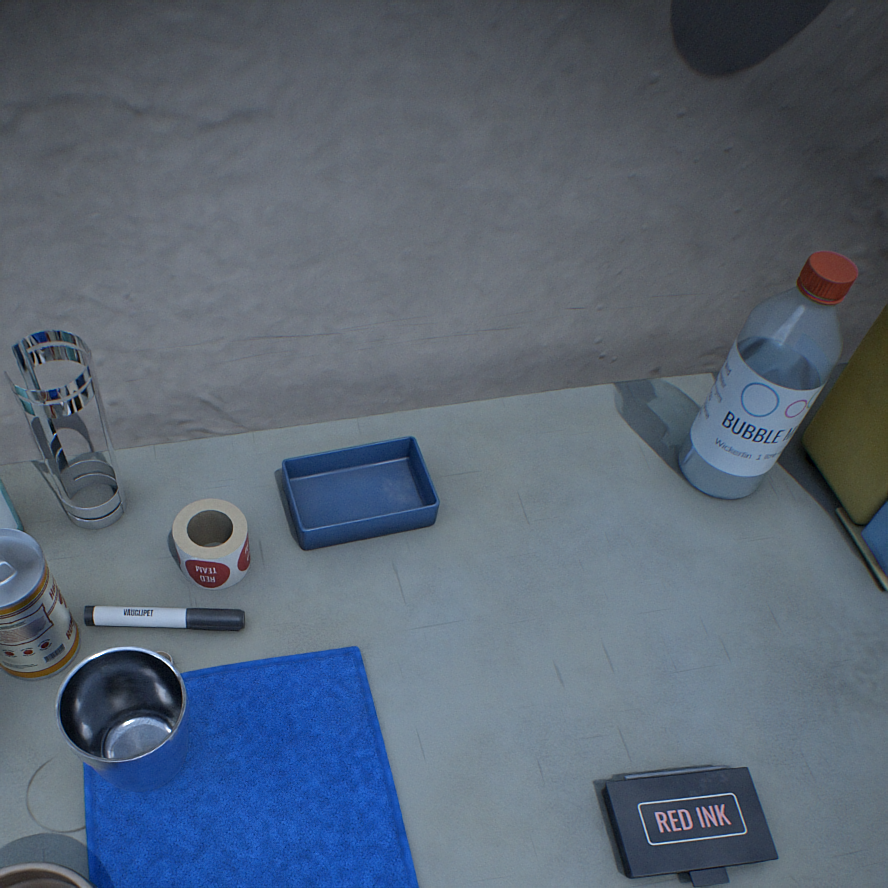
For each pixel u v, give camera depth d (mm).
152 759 568
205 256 694
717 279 799
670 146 662
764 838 613
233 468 797
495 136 638
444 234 714
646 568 742
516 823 635
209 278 713
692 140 660
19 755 662
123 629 716
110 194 631
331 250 710
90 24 518
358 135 622
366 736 664
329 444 811
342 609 724
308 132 614
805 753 660
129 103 570
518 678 692
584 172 677
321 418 880
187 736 622
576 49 582
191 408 837
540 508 773
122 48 535
